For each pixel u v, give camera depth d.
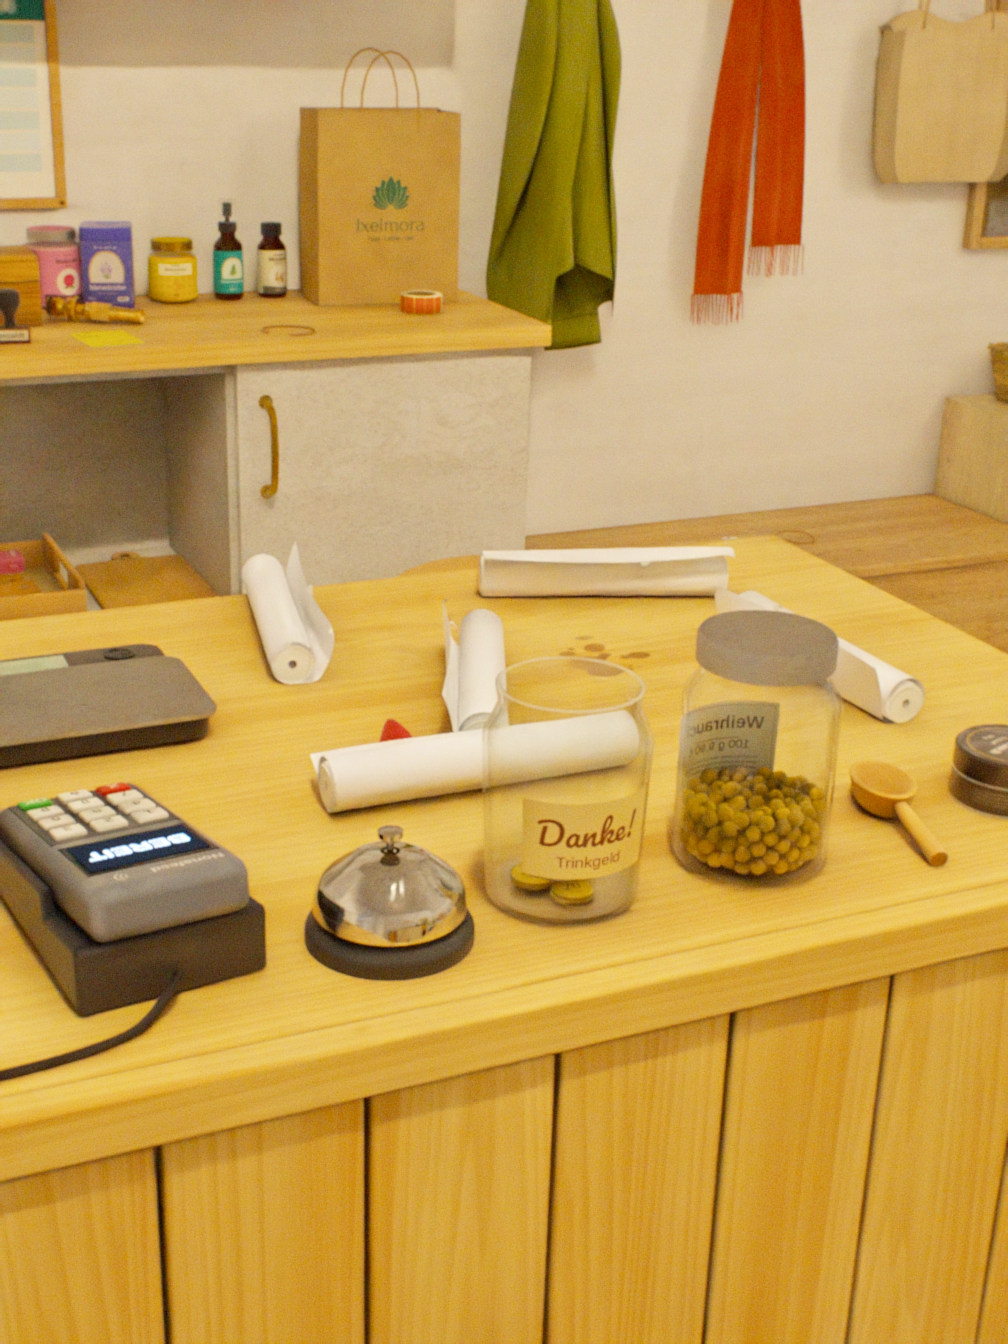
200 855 0.832
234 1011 0.820
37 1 2.531
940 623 1.351
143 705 1.100
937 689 1.223
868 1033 0.938
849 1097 0.948
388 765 1.008
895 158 3.144
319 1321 0.850
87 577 2.672
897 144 3.136
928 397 3.433
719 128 3.001
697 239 3.057
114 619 1.308
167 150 2.684
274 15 2.680
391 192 2.649
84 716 1.081
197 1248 0.805
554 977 0.857
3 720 1.072
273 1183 0.810
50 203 2.626
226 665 1.228
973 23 3.118
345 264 2.667
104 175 2.658
